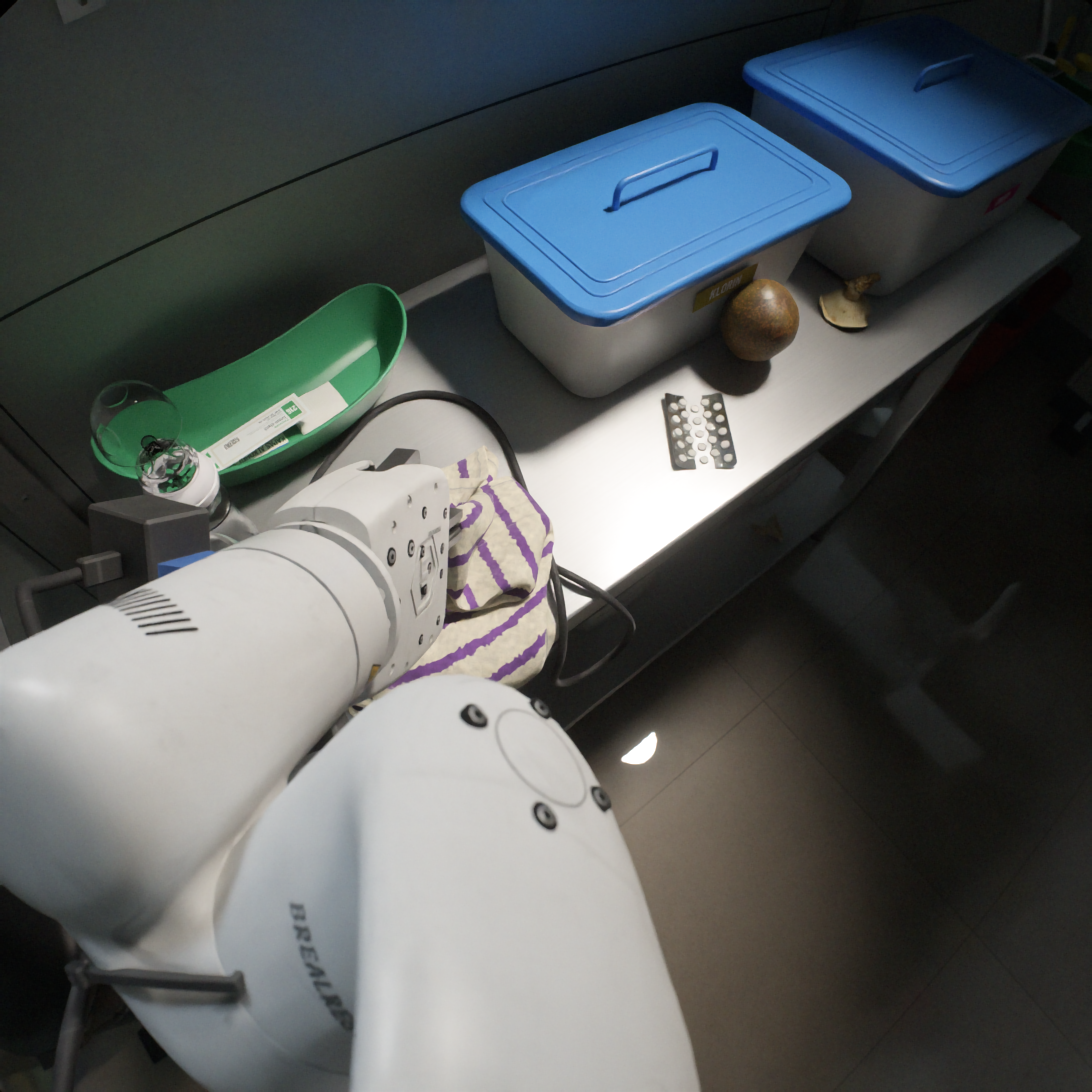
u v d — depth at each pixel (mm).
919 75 629
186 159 467
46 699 128
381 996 89
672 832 1245
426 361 643
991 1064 1045
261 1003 133
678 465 587
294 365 605
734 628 1448
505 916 105
